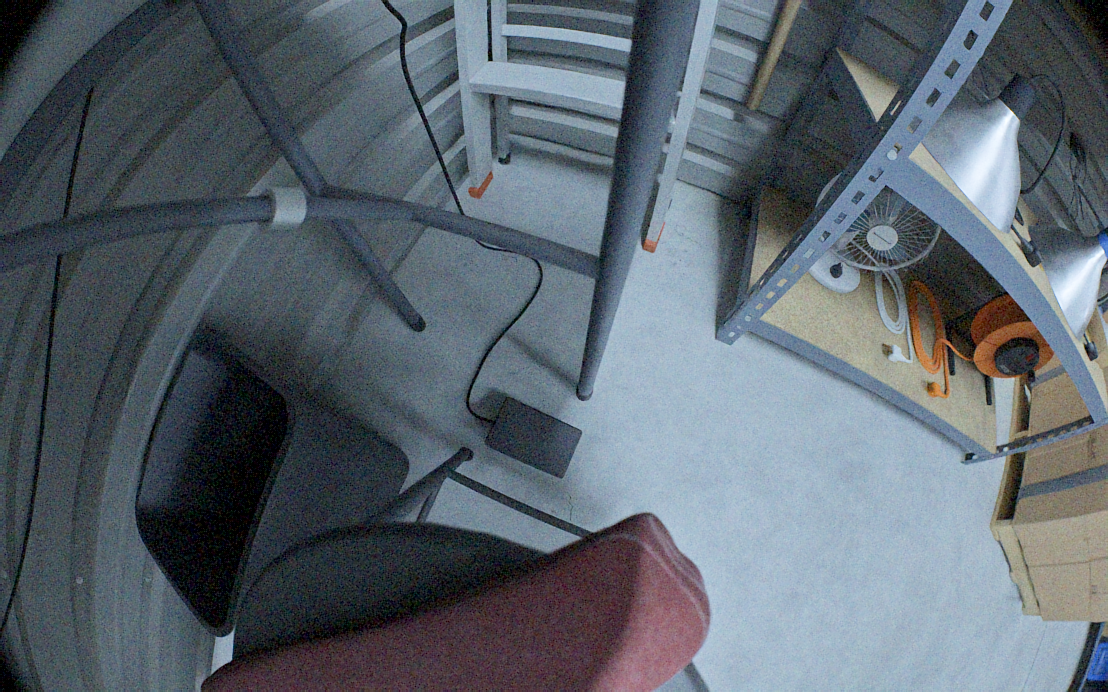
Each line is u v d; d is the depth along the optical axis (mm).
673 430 620
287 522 278
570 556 137
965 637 380
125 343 223
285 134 236
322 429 316
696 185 813
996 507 502
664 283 721
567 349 670
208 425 326
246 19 170
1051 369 446
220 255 329
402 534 154
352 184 519
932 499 547
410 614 130
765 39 404
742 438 614
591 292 712
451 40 512
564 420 626
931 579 475
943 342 551
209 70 182
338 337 644
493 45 526
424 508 408
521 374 653
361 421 619
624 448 610
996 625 355
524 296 707
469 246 751
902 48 263
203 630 357
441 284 718
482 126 648
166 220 94
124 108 102
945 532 513
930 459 582
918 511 541
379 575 145
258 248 389
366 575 144
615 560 139
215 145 246
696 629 128
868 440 606
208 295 330
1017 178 143
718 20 411
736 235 774
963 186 198
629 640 119
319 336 593
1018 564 376
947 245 520
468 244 752
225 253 336
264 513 231
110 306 183
